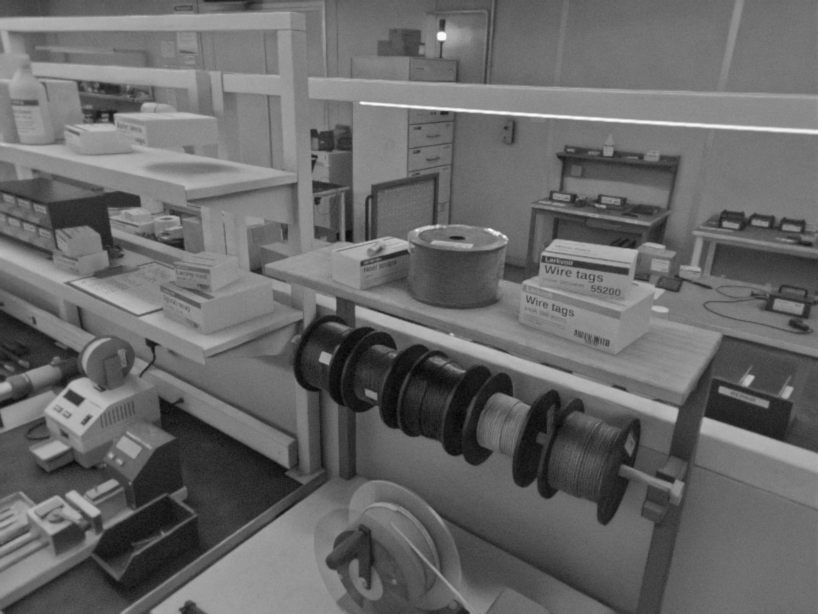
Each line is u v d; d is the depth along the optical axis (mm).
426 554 919
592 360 720
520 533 1174
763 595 918
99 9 9000
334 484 1332
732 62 4421
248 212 1145
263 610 1025
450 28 5678
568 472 796
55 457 1452
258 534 1187
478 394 869
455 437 927
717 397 1057
